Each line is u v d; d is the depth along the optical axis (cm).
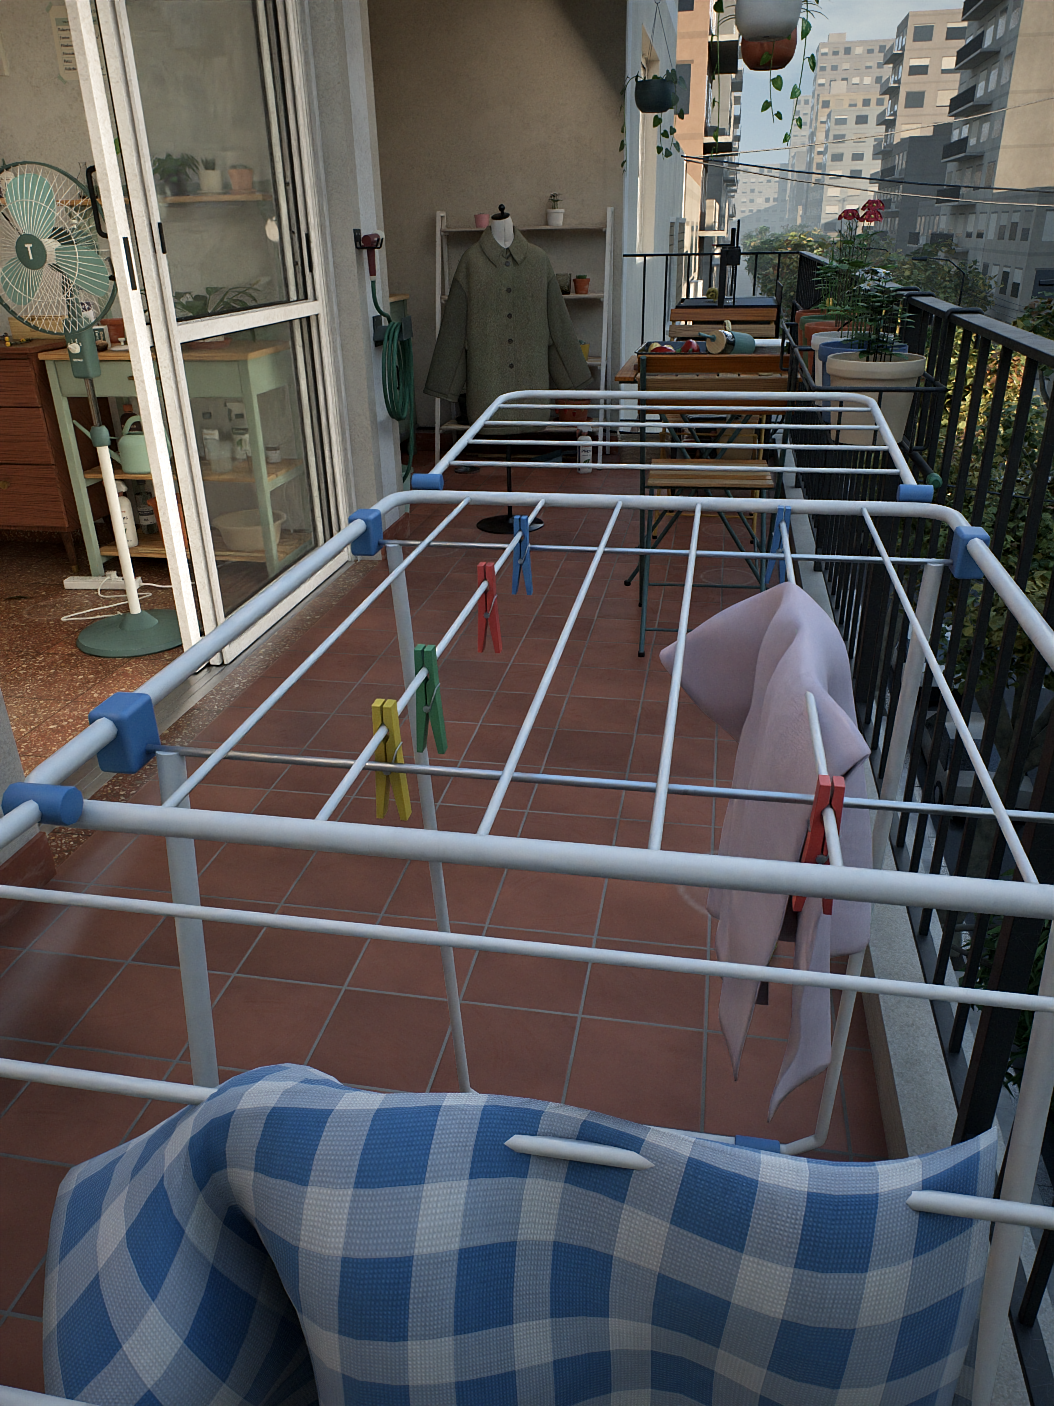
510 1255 26.5
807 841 47.1
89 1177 30.2
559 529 418.7
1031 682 104.8
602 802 219.0
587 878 193.5
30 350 337.9
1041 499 107.8
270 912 185.8
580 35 474.3
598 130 489.9
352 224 333.7
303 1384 32.2
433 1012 161.1
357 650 301.7
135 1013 162.3
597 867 42.0
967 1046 138.9
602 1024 157.9
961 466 141.3
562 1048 153.5
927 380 169.7
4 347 338.5
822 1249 24.5
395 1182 25.8
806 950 58.6
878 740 199.7
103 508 385.3
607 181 498.8
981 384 136.3
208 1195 27.7
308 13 309.1
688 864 41.4
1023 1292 98.7
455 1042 133.9
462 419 538.2
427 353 551.8
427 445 573.1
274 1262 27.0
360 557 384.9
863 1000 161.0
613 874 42.1
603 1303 27.1
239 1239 28.5
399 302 523.7
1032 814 48.6
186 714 263.7
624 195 506.2
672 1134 25.8
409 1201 25.7
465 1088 139.4
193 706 268.1
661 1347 27.6
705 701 83.9
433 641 307.1
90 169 234.0
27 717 264.0
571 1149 26.3
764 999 73.9
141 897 190.8
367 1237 25.5
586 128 490.5
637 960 34.0
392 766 54.3
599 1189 26.6
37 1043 156.7
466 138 502.3
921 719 158.6
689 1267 25.8
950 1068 125.0
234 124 277.1
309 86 317.9
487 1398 26.4
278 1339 29.0
